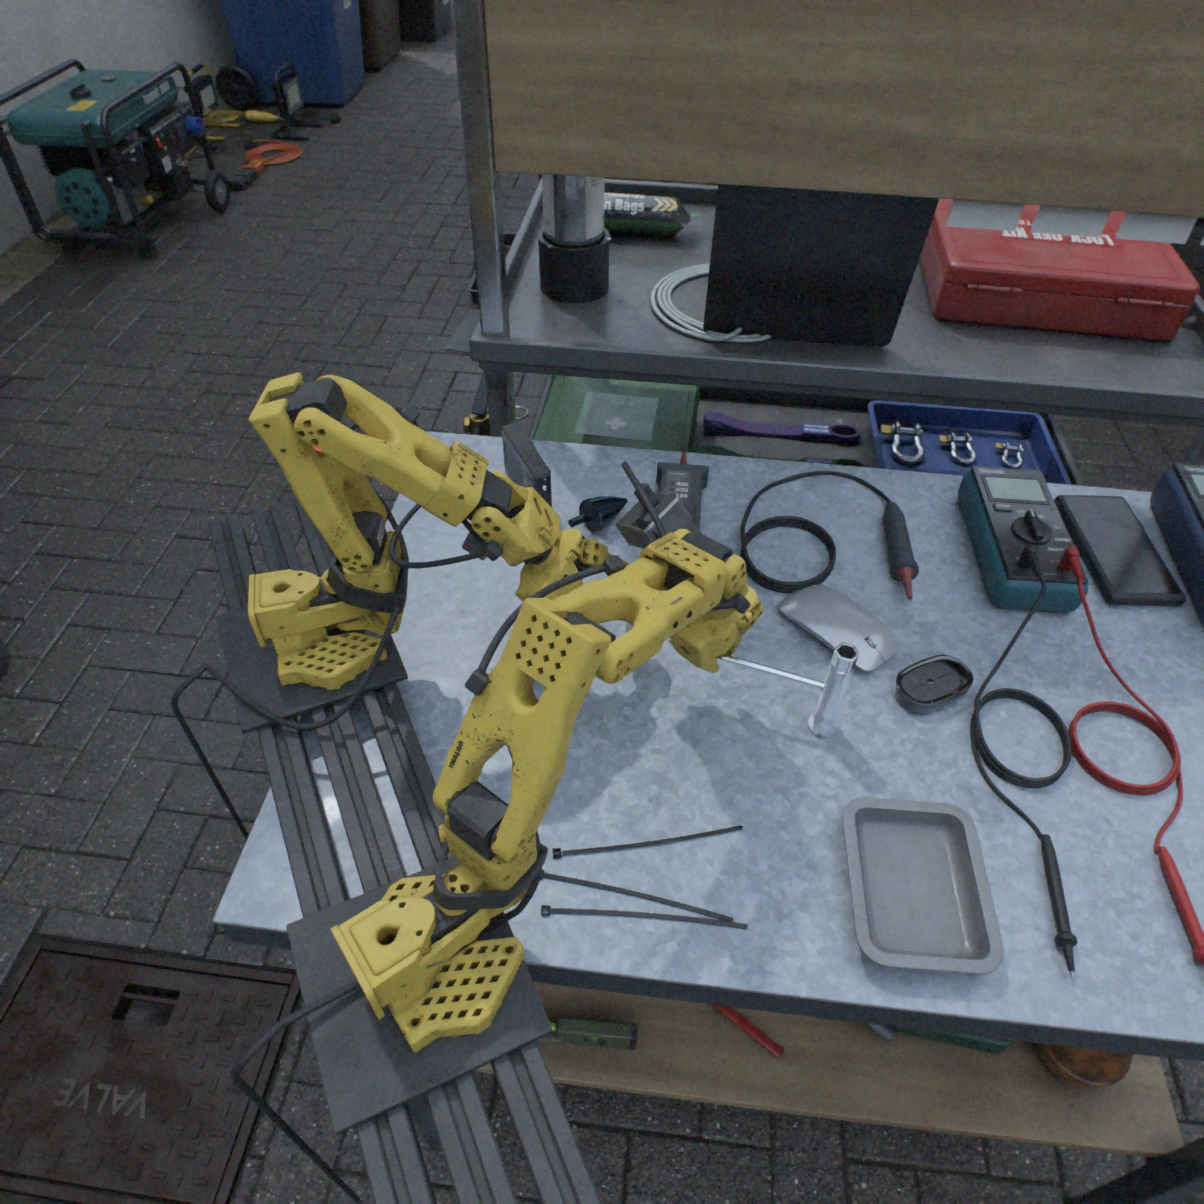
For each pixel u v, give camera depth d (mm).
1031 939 617
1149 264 1071
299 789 660
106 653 1829
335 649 727
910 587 839
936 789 702
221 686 1777
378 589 679
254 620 685
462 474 618
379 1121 511
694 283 1175
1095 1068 969
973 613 839
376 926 509
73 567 2008
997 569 830
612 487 965
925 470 1460
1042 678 784
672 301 1139
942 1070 1038
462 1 783
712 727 742
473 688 488
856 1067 1040
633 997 1094
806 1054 1050
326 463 615
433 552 889
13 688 1763
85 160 2941
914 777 710
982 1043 1034
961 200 872
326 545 857
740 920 625
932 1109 1008
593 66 812
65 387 2528
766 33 777
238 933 639
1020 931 621
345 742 691
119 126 2842
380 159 3798
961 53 769
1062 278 1049
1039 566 796
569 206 1051
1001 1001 587
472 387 2547
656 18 778
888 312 1021
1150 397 965
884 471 991
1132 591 843
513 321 1098
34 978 1365
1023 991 592
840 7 756
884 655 787
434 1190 1177
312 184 3596
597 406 1426
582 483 969
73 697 1749
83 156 2929
